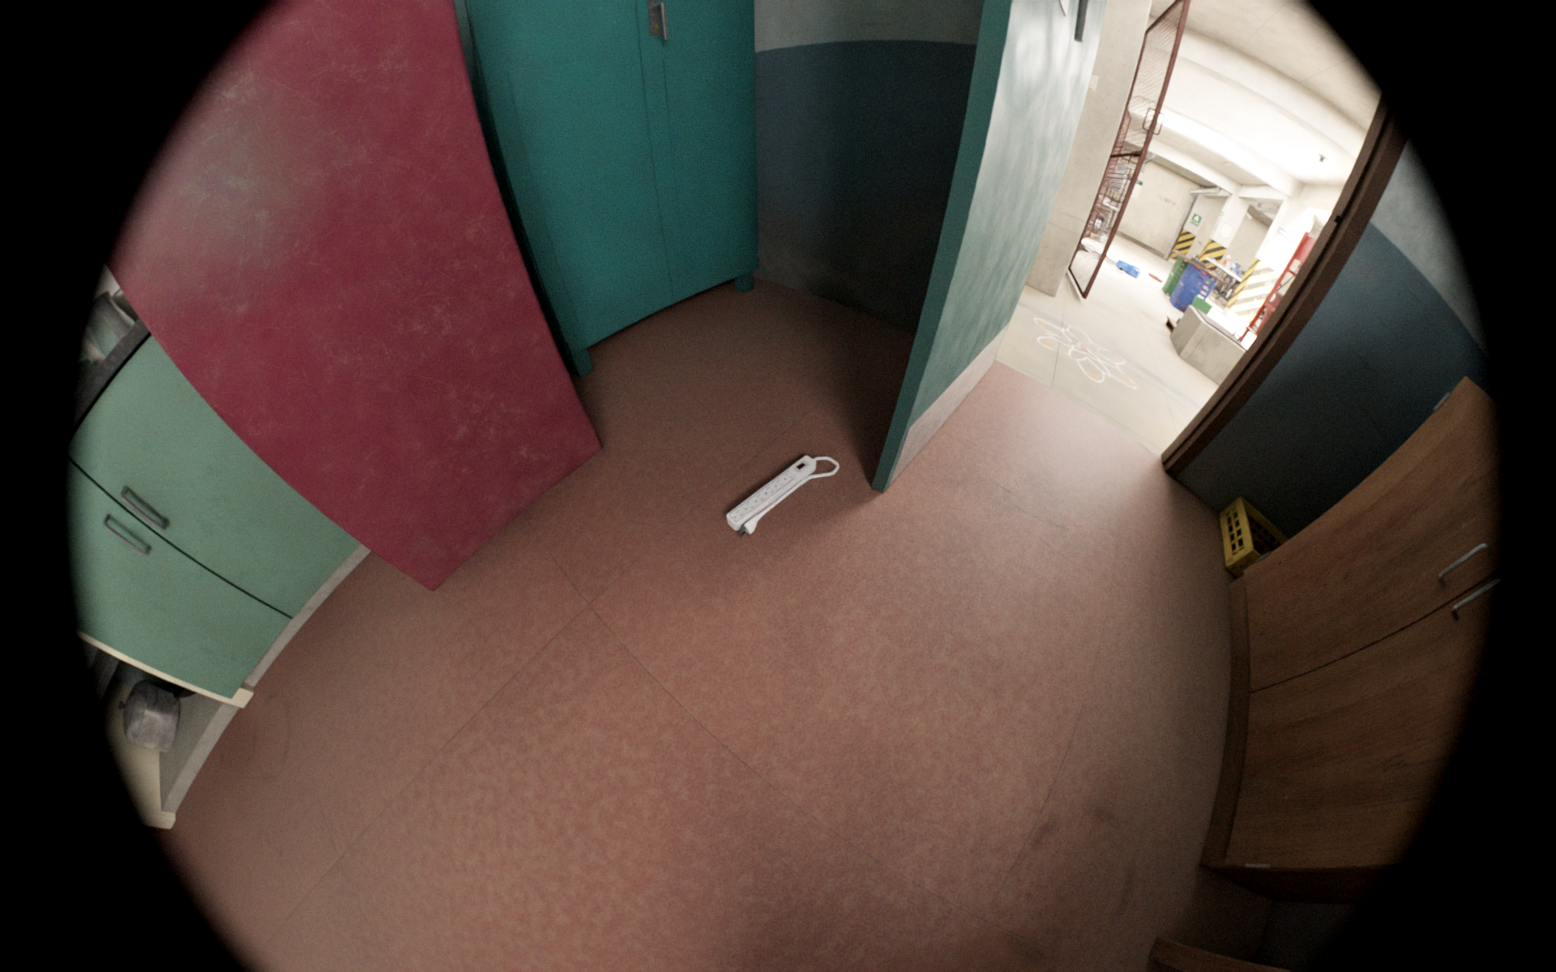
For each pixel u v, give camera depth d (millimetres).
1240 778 300
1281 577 428
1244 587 560
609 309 1003
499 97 393
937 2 422
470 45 272
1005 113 252
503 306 466
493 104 396
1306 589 339
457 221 327
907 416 619
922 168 843
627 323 1087
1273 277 2236
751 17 596
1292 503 548
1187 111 1716
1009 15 143
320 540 498
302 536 451
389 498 434
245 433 184
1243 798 260
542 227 688
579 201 716
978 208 346
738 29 611
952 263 396
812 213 1187
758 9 627
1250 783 265
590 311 952
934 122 714
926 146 783
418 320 360
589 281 891
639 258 972
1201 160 2952
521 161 537
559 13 323
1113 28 511
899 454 712
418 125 198
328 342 256
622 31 446
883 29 553
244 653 312
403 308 332
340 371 289
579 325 952
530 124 488
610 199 777
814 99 836
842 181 1025
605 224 816
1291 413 467
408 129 191
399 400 390
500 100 400
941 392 713
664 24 468
